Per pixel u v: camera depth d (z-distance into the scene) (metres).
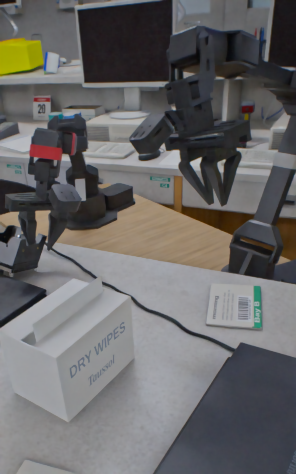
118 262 0.945
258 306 0.758
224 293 0.801
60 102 2.736
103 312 0.599
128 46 1.978
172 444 0.518
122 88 2.467
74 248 1.019
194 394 0.614
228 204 1.724
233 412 0.544
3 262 0.879
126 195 1.521
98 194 1.420
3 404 0.633
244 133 0.585
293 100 0.822
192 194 1.776
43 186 0.847
